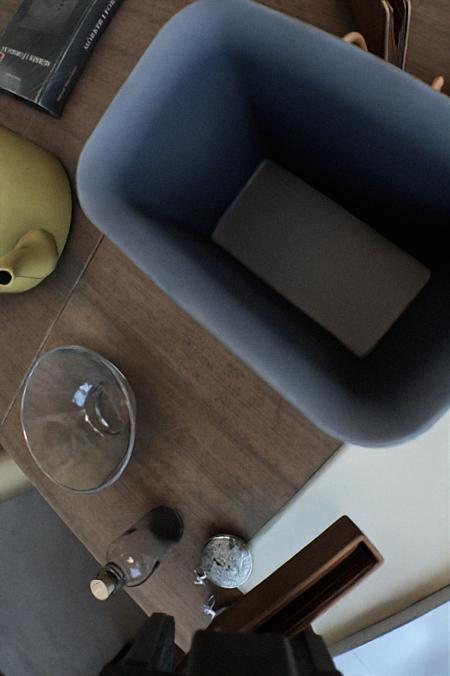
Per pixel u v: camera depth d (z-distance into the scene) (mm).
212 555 297
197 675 87
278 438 293
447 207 165
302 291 281
